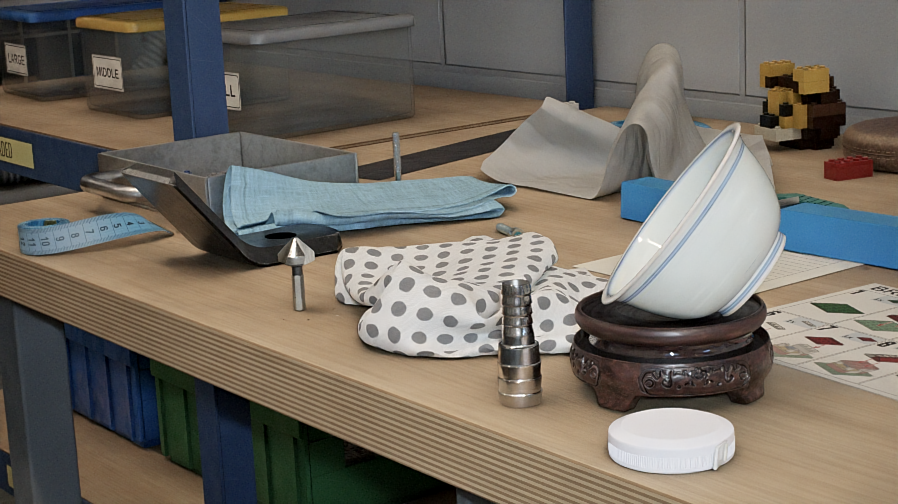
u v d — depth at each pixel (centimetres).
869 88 144.4
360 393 83.7
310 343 90.6
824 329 88.3
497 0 181.9
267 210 121.3
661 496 67.2
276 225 115.8
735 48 155.8
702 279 73.2
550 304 89.1
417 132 159.6
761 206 73.7
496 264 95.0
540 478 73.3
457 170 139.0
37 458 131.3
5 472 194.9
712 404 77.5
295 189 123.6
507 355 77.9
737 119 157.1
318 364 86.7
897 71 141.8
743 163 73.8
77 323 109.4
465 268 95.7
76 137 166.9
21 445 131.7
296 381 88.4
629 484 68.7
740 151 74.1
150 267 110.0
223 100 146.2
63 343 131.2
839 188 124.3
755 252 73.6
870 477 67.7
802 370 81.6
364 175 138.5
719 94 158.4
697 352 75.9
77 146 164.6
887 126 131.8
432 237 114.7
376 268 97.6
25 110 188.4
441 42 191.0
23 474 132.4
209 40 144.5
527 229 115.7
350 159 128.3
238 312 97.7
